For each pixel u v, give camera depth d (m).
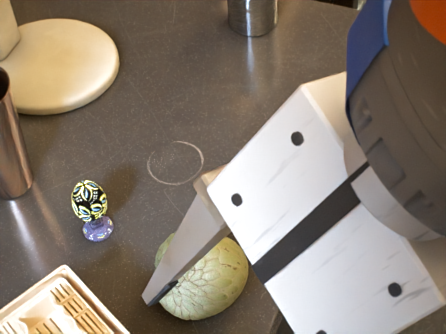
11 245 0.989
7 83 0.950
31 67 1.163
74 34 1.203
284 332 1.154
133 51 1.205
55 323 0.803
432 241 0.310
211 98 1.129
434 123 0.239
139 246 0.976
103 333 0.866
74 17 1.269
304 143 0.328
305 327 0.357
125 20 1.254
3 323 0.806
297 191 0.338
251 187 0.359
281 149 0.338
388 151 0.265
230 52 1.188
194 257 0.429
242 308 0.912
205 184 0.395
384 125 0.257
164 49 1.202
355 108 0.273
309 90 0.321
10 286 0.950
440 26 0.227
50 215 1.016
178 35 1.221
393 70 0.250
